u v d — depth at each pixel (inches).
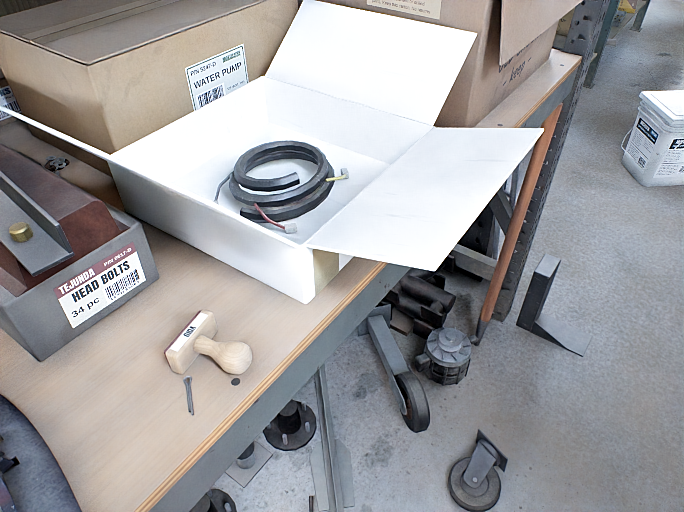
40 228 17.50
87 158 30.14
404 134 28.37
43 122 31.06
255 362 19.96
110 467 16.88
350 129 30.38
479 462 50.11
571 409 56.95
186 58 28.67
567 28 120.35
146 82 27.22
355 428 55.40
